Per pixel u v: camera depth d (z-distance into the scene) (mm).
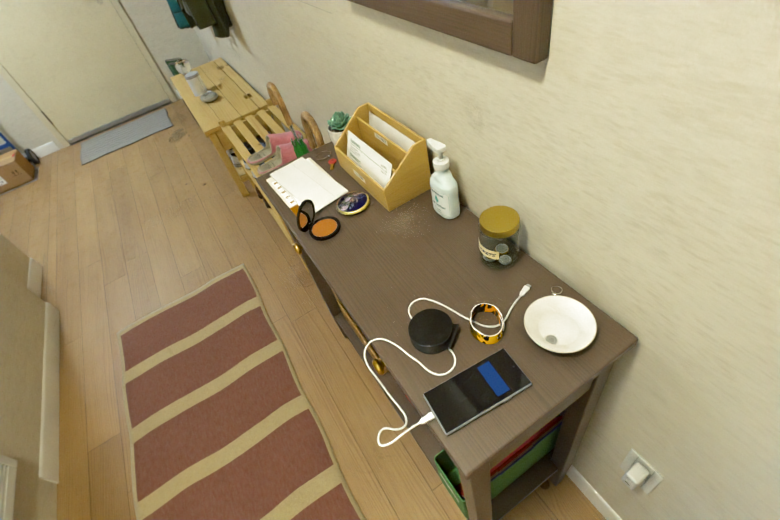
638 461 843
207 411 1599
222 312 1933
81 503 1453
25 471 1421
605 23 447
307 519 1281
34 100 3304
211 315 1933
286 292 1948
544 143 620
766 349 478
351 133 1032
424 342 673
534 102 595
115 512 1410
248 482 1390
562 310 683
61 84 3336
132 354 1858
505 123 673
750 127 379
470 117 749
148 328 1948
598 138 531
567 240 689
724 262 469
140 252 2370
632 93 461
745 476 611
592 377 617
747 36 348
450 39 685
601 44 463
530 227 762
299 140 1484
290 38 1416
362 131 1065
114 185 2962
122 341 1923
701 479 705
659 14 397
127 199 2796
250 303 1934
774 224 404
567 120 560
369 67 1002
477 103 710
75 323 2074
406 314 749
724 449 620
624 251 591
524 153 671
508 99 638
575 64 505
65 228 2694
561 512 1177
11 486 1275
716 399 584
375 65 969
